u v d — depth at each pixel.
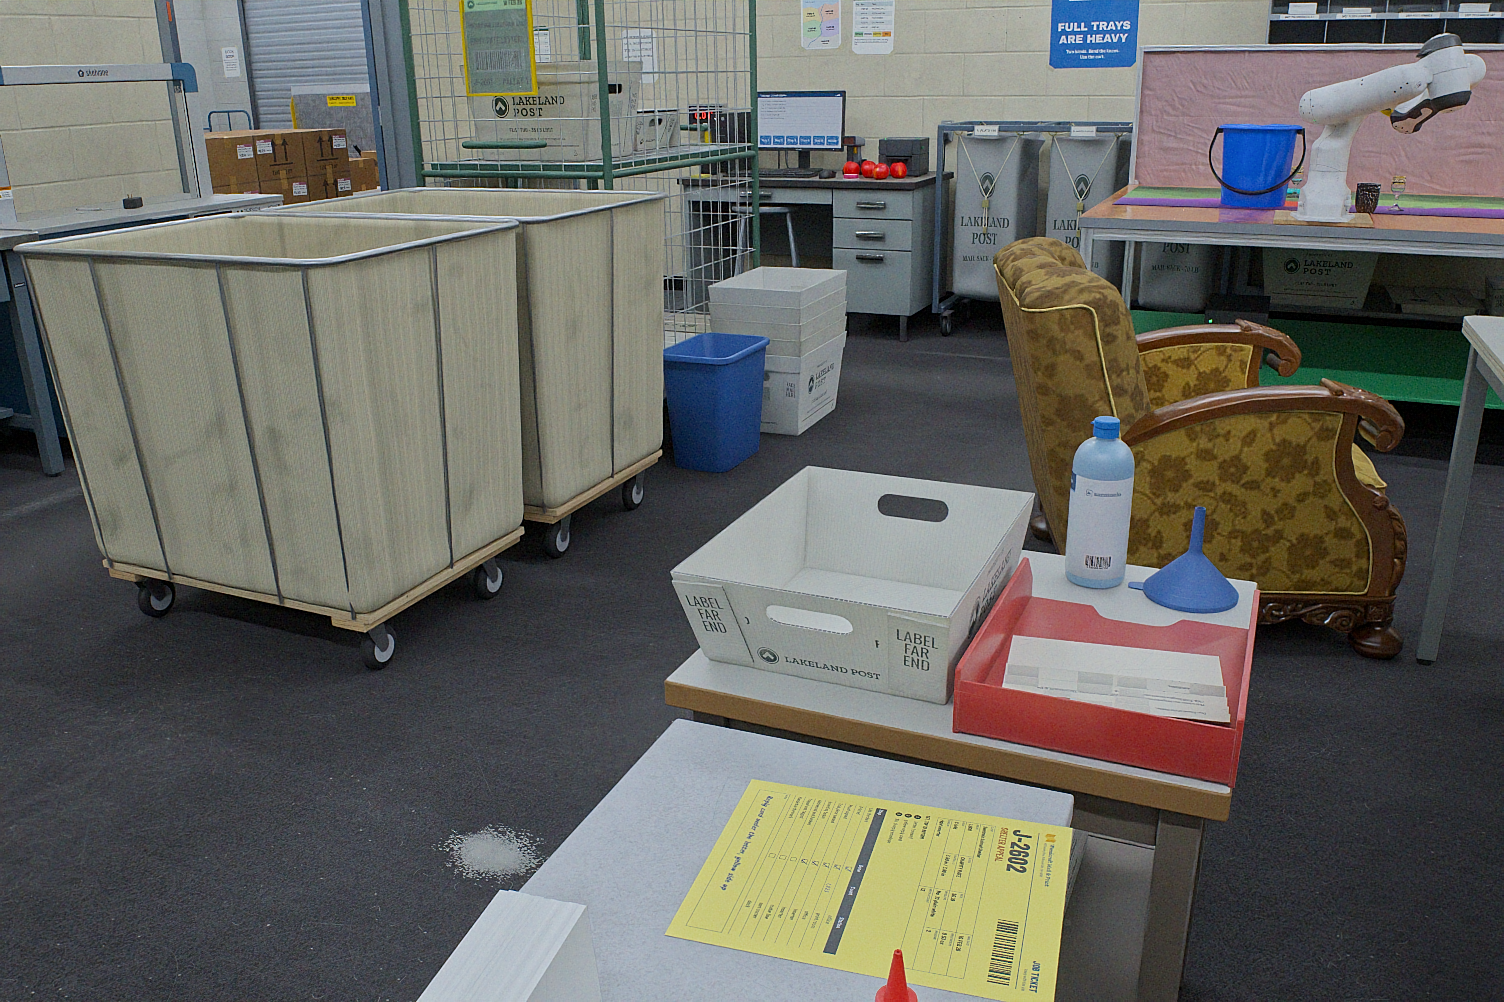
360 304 2.264
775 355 4.081
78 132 4.563
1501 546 3.106
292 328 2.237
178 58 10.233
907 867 0.941
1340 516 2.432
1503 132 4.364
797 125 5.900
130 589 3.004
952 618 1.102
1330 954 1.679
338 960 1.710
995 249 5.453
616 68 3.431
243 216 3.017
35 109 4.389
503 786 2.136
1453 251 3.450
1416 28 4.926
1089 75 5.548
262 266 2.216
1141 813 1.099
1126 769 1.067
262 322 2.266
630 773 1.078
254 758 2.234
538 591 2.953
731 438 3.793
